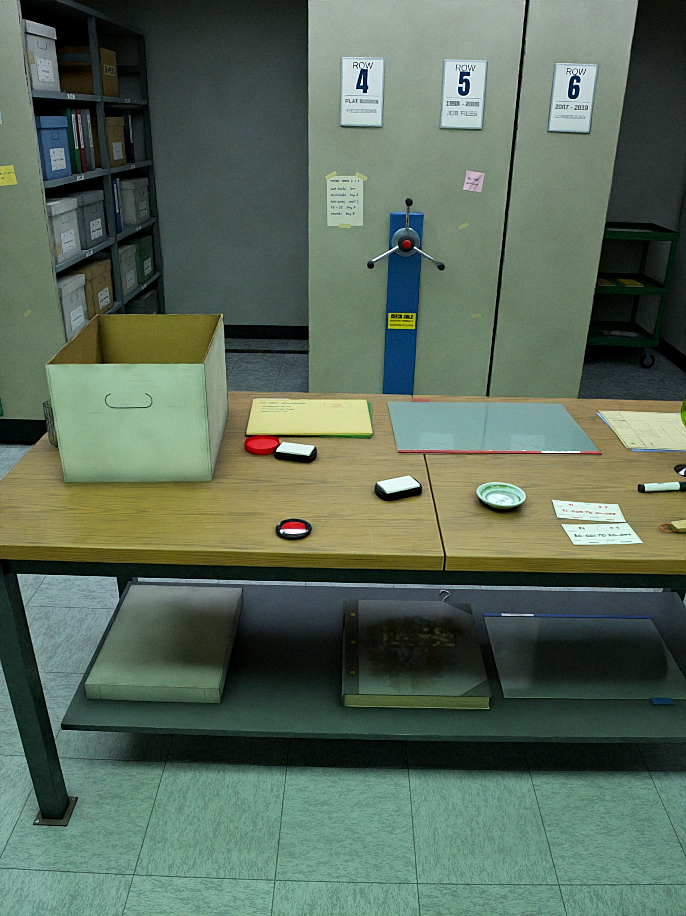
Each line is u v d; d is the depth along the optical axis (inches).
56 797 62.26
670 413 73.69
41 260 121.15
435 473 60.34
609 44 106.01
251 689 67.39
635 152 181.66
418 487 56.65
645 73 173.72
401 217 116.63
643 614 78.59
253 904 56.98
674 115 177.68
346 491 57.17
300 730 62.93
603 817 64.80
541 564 49.27
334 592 81.55
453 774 69.16
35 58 112.91
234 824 63.71
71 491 56.32
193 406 55.51
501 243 119.01
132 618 73.75
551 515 54.22
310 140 112.60
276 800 66.14
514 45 106.36
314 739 72.91
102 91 146.17
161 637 71.16
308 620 76.91
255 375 175.37
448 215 117.21
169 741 72.23
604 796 66.90
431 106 110.22
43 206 117.36
